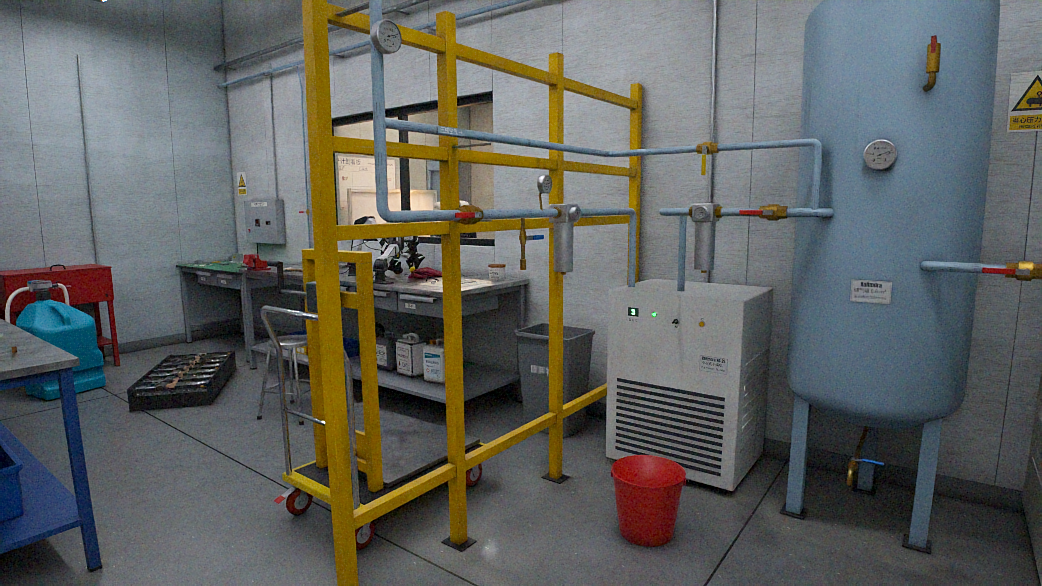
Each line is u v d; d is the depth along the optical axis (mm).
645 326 2758
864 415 2118
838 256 2109
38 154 4683
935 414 2055
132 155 5265
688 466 2707
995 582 1957
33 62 4589
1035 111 2219
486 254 4058
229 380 4490
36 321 3971
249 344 4764
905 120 1916
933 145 1903
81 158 4939
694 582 2026
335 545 1827
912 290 1982
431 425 2957
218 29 5783
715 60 2946
